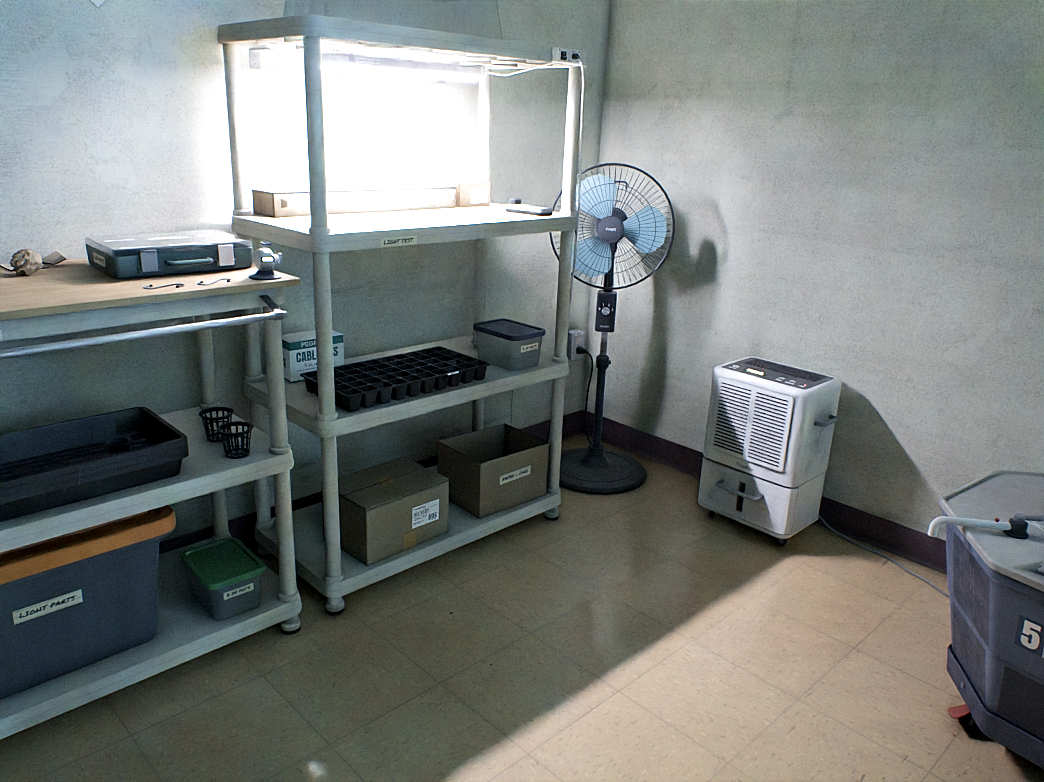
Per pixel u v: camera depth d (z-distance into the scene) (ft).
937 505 8.239
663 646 6.937
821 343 8.807
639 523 9.072
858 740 5.947
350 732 5.833
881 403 8.454
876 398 8.483
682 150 9.602
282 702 6.103
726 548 8.604
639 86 9.866
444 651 6.760
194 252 5.954
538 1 9.163
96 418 6.201
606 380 11.191
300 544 7.705
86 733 5.727
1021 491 6.293
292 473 8.473
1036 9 6.836
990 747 5.929
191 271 5.984
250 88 7.148
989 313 7.548
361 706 6.094
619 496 9.714
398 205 7.781
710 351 9.864
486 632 7.033
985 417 7.748
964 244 7.588
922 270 7.904
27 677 5.621
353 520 7.369
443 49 6.435
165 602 6.718
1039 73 6.908
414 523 7.667
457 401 7.517
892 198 7.977
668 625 7.233
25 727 5.483
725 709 6.212
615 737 5.884
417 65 7.187
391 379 7.196
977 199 7.437
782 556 8.486
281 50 7.255
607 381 11.181
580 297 10.971
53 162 6.238
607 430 11.342
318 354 6.453
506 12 8.889
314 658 6.610
